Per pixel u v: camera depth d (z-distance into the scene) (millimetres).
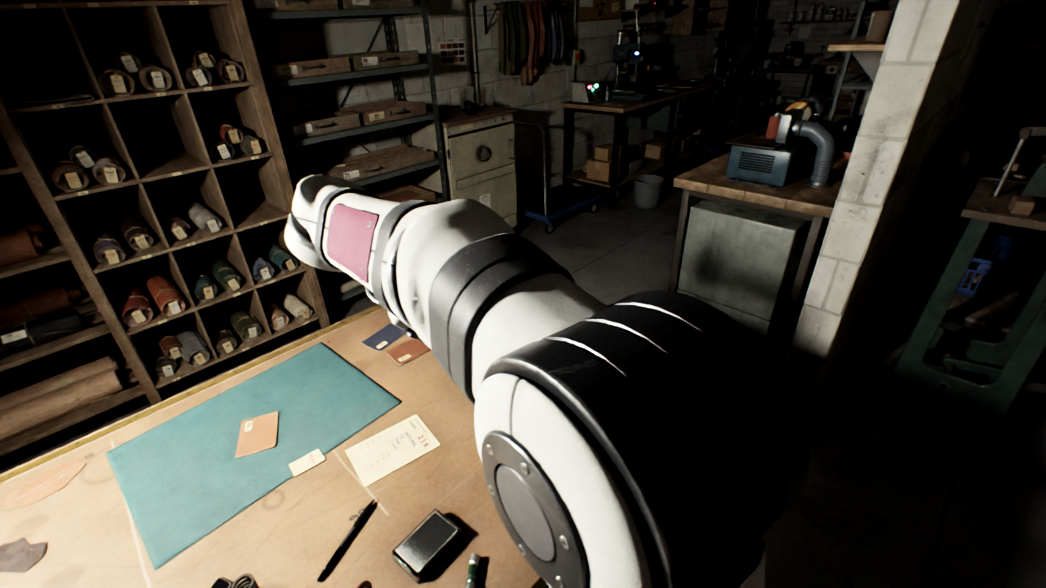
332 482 813
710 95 4912
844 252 1782
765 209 1969
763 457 102
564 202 4025
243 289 2320
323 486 807
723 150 5863
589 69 4424
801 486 114
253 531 741
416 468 830
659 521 87
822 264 1853
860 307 2262
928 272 2444
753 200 1972
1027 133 1562
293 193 2319
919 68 1449
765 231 2041
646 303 127
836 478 1755
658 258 3394
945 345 2087
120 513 782
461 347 147
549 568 110
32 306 2049
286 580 672
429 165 3013
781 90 7197
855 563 1487
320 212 292
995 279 2388
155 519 768
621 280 3143
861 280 1943
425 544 688
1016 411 1988
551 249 3622
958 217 2765
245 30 1963
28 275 2190
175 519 766
